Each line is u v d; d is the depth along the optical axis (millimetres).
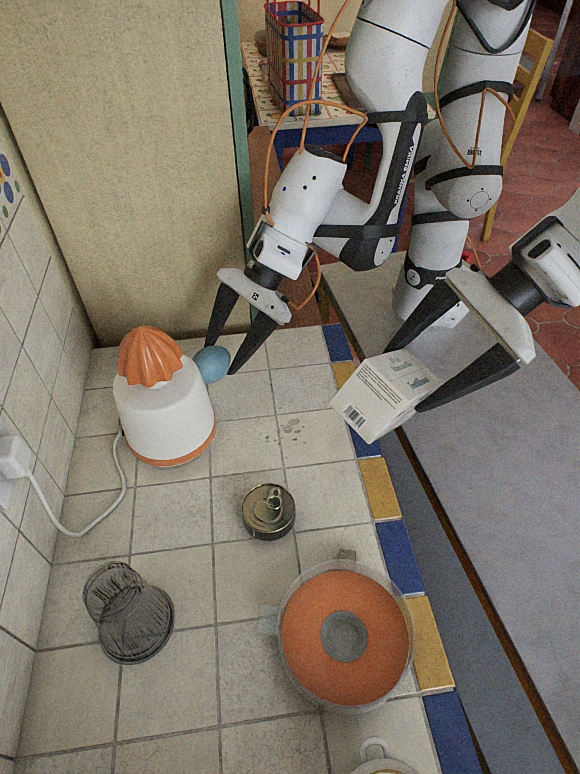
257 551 687
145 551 691
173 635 617
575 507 830
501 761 1046
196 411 726
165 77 681
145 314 971
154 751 540
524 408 972
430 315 630
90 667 596
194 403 717
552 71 4657
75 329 882
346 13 2956
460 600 1264
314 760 532
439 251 1010
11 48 635
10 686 542
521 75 2270
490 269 2615
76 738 549
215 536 703
